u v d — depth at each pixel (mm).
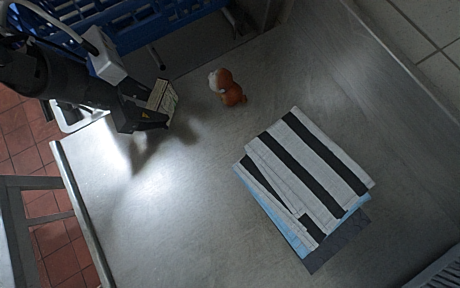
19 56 168
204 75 417
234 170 360
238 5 441
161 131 388
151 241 339
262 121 390
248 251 332
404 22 282
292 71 417
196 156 374
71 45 426
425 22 262
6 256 311
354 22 311
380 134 379
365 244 332
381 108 348
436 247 330
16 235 336
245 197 354
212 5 440
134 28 388
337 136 380
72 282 1080
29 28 425
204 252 333
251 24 521
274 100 401
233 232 340
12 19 373
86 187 363
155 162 373
